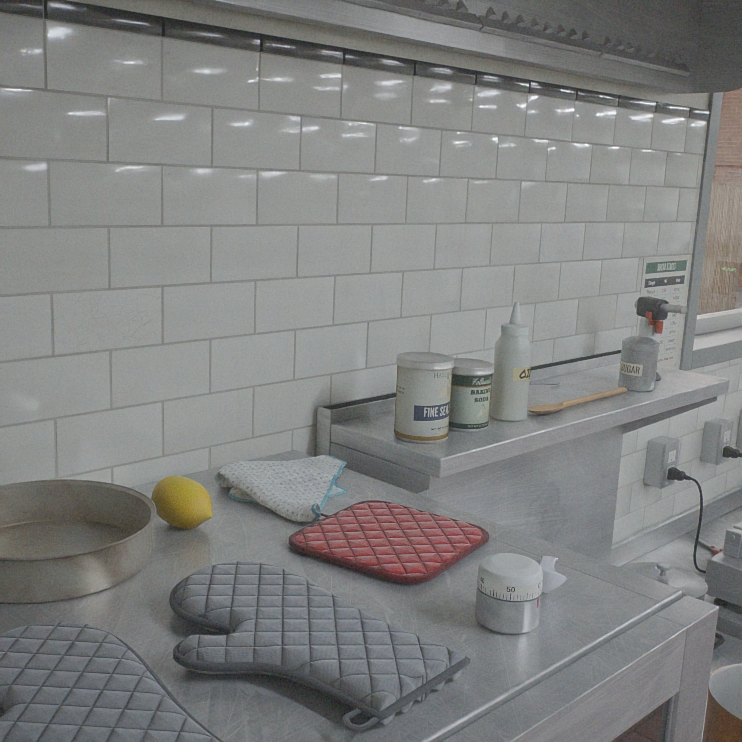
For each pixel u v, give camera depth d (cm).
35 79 106.2
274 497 116.9
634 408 164.6
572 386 177.3
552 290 186.8
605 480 207.9
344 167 141.7
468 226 164.8
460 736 72.4
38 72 106.3
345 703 73.0
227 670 77.0
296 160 134.9
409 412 134.5
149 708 68.7
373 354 153.5
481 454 134.8
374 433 139.3
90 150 112.4
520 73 168.0
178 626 86.7
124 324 119.8
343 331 147.7
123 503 108.6
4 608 88.7
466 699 76.8
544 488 190.6
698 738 99.3
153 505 103.5
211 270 128.0
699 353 236.9
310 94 134.6
